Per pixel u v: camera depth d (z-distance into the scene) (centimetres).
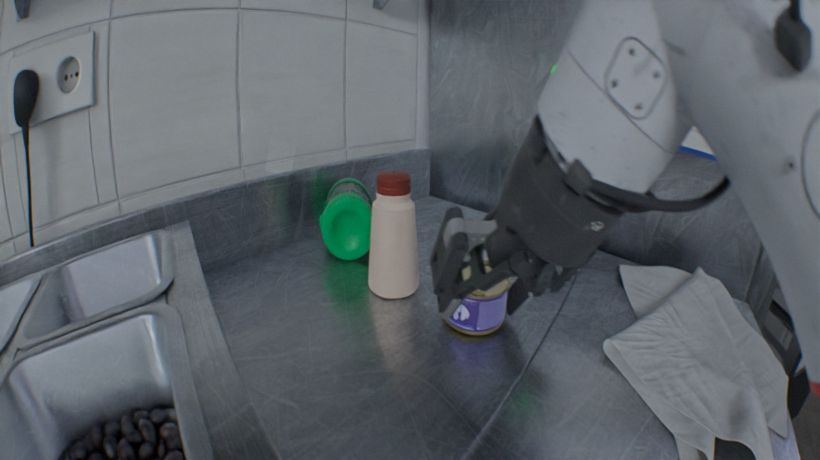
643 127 9.9
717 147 6.7
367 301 31.4
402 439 17.3
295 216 43.3
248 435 9.1
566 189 13.8
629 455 13.8
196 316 14.8
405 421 18.6
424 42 63.7
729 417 11.5
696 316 22.6
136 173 26.9
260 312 28.0
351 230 39.0
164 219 27.9
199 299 16.3
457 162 64.5
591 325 27.0
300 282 33.8
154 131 28.0
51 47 12.5
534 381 21.4
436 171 69.1
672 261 36.4
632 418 16.4
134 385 12.3
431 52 63.6
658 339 21.7
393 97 59.9
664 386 17.7
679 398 16.0
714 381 15.3
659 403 16.6
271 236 40.7
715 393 14.3
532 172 15.5
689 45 6.5
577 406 18.6
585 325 27.1
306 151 47.5
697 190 31.9
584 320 27.9
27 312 7.8
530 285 25.6
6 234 9.9
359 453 16.1
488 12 52.1
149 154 28.0
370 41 52.6
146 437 10.7
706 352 18.5
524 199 16.3
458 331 27.4
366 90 54.4
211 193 32.6
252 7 34.7
